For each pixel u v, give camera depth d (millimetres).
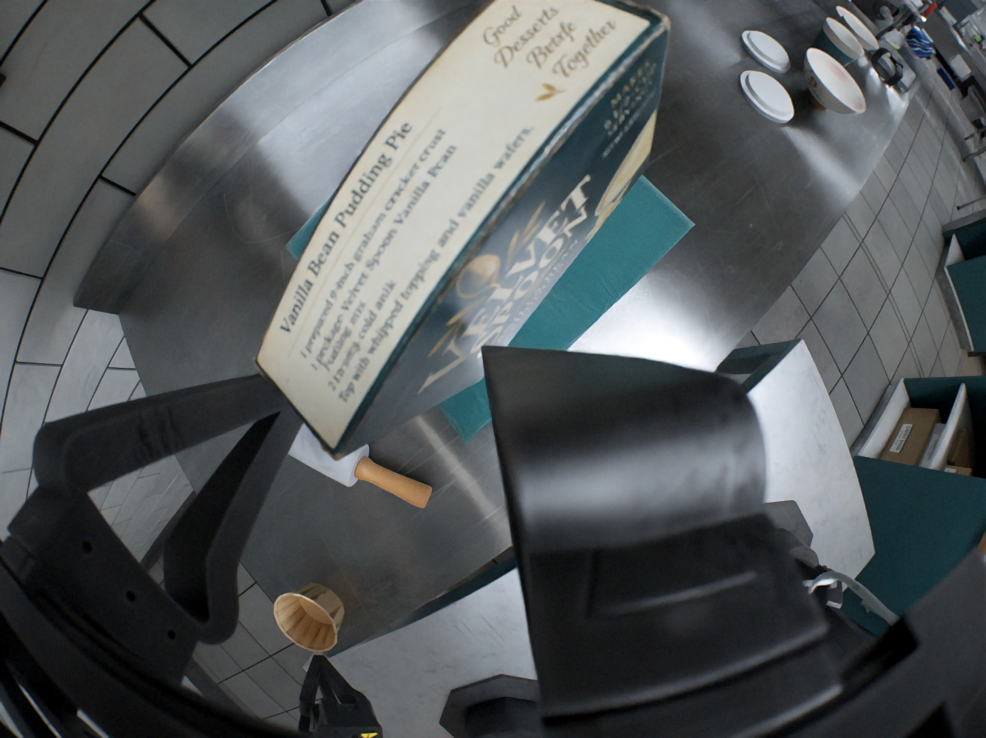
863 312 1236
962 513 457
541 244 85
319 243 70
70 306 276
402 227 65
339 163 360
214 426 65
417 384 87
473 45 57
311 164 360
